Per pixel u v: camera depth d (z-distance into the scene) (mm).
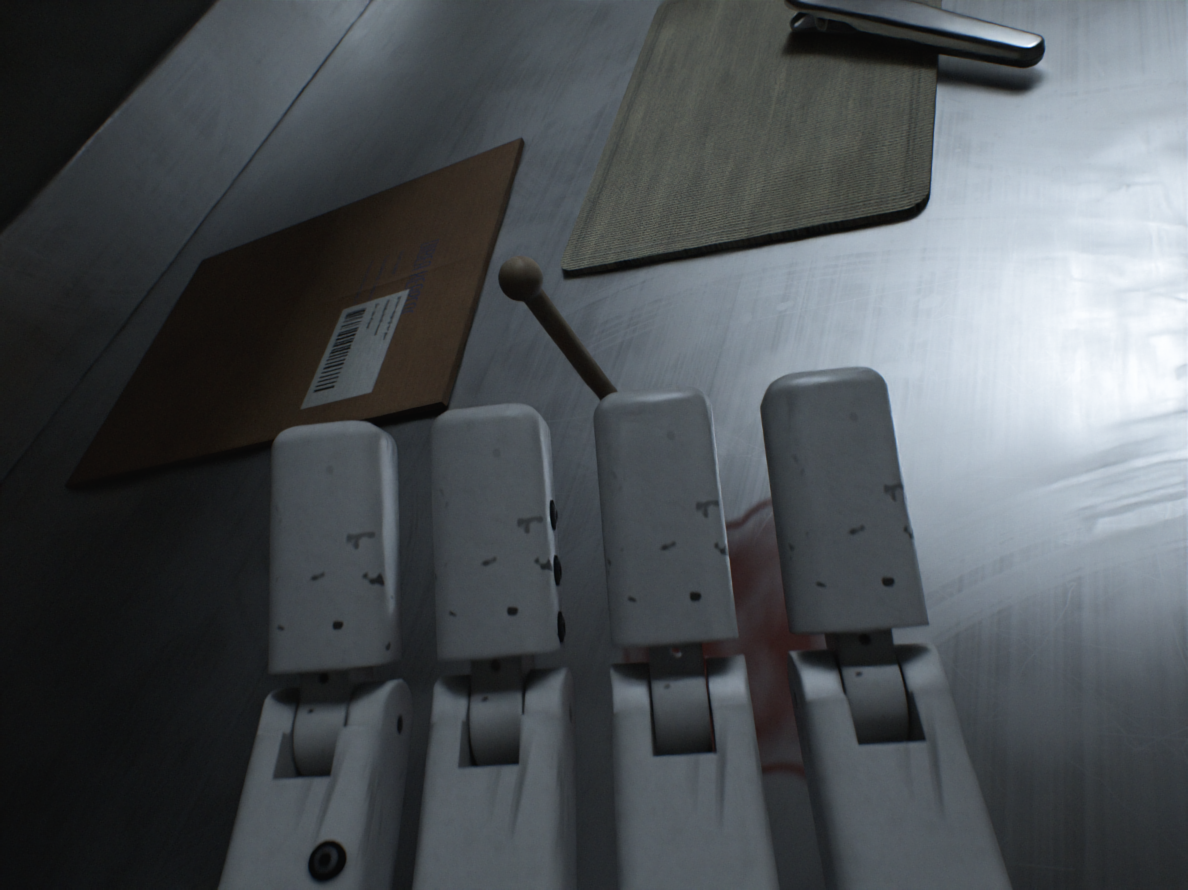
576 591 278
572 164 453
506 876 74
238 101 715
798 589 84
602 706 248
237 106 714
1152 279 247
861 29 373
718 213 358
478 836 76
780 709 222
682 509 86
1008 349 255
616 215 395
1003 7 356
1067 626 202
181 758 320
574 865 81
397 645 94
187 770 315
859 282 301
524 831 76
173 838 298
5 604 457
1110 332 243
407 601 313
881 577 82
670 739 83
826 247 320
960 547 226
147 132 646
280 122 750
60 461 536
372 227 513
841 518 84
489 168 485
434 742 83
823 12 386
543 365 359
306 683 89
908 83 350
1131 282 249
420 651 295
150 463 465
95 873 305
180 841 295
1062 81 313
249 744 307
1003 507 227
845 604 82
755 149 374
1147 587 199
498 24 636
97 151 613
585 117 478
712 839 73
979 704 201
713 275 342
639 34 509
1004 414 243
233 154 710
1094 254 261
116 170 625
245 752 306
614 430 89
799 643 230
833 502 84
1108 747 184
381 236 499
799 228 328
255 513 396
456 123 561
